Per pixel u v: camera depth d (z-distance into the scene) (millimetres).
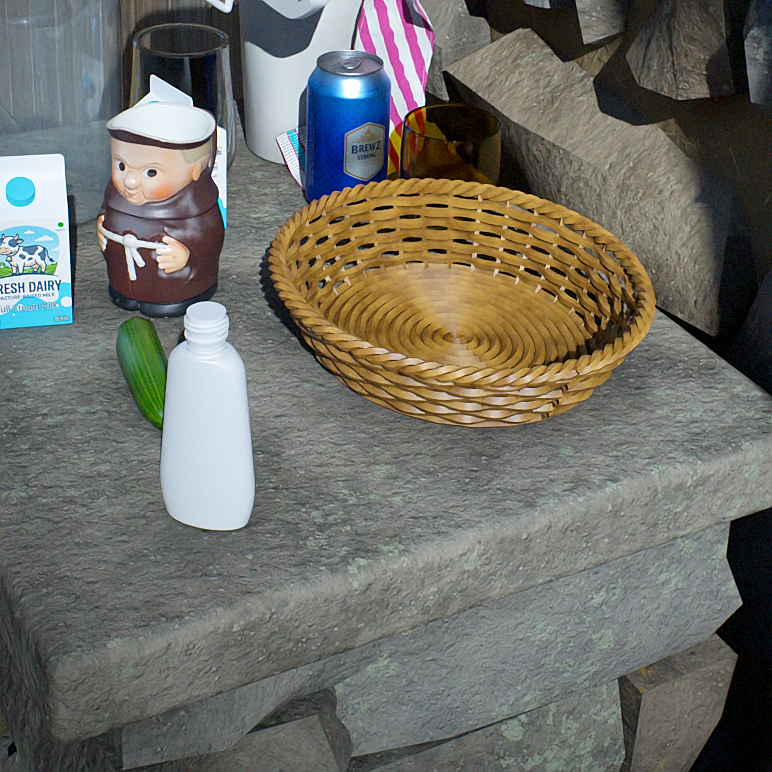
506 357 1154
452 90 1536
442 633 1041
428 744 1087
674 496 1055
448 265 1265
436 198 1270
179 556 941
